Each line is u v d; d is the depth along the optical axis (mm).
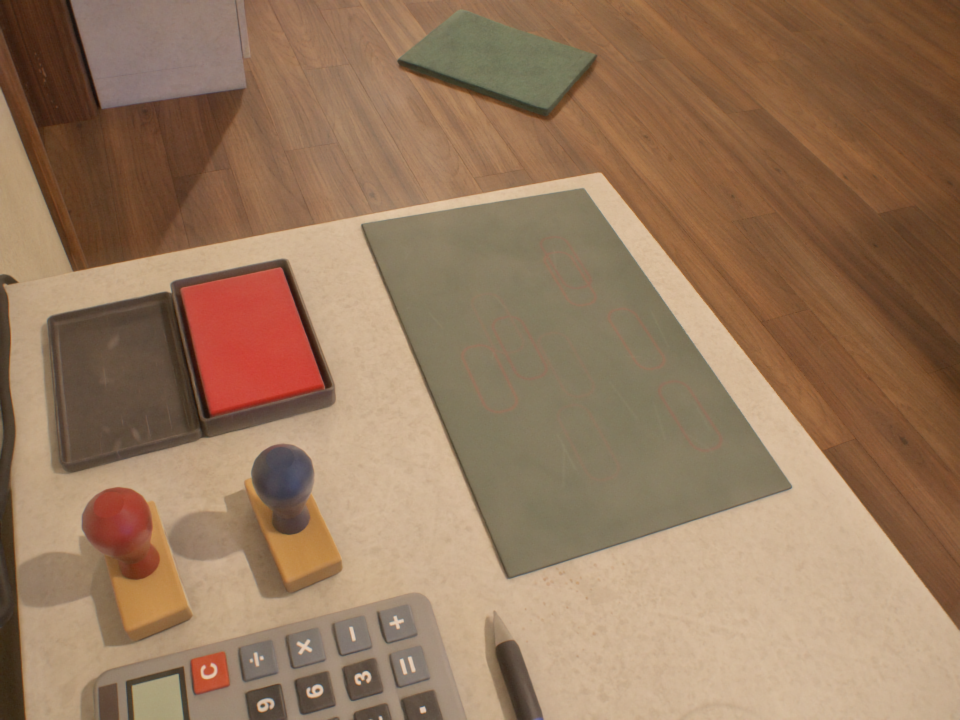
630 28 2364
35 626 342
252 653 330
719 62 2277
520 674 338
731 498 415
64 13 1637
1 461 387
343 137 1867
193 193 1690
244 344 440
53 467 395
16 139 789
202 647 333
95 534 306
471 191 1773
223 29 1838
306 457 337
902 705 352
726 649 363
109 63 1793
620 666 354
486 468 415
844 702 351
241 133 1845
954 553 1268
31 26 1631
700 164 1924
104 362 437
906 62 2401
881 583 392
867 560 400
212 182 1719
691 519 405
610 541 393
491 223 544
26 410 415
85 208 1631
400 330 476
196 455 407
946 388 1508
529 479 413
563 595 375
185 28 1801
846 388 1485
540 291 504
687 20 2437
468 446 423
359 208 1702
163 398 425
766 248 1736
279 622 354
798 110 2141
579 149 1918
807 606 381
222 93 1949
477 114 1979
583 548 389
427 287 498
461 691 341
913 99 2249
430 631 346
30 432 407
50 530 373
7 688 381
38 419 413
